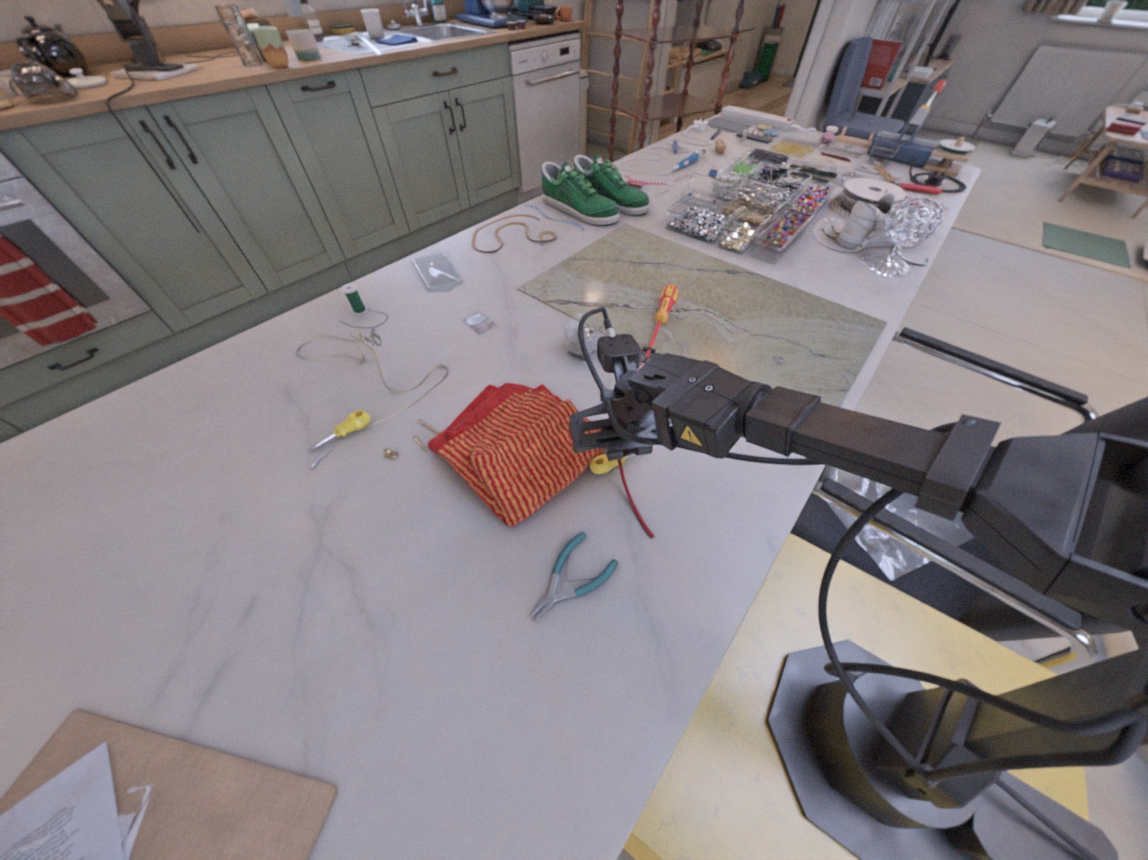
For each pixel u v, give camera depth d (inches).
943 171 50.82
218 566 20.06
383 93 73.85
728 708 19.16
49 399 61.89
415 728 16.17
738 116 67.25
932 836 16.30
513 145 100.44
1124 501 7.84
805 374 29.20
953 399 69.57
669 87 152.25
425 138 83.73
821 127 117.82
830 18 92.82
